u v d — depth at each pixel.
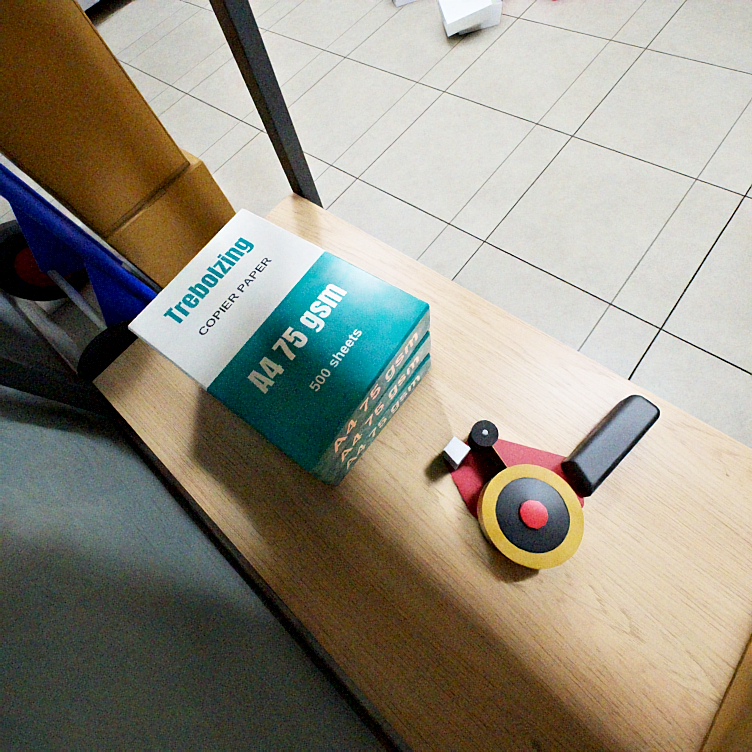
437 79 1.063
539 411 0.466
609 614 0.377
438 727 0.363
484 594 0.399
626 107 0.915
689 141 0.846
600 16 1.067
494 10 1.088
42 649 0.255
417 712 0.369
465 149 0.939
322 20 1.277
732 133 0.838
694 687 0.347
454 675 0.376
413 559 0.422
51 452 0.454
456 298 0.546
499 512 0.381
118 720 0.251
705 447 0.423
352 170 0.969
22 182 0.710
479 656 0.379
